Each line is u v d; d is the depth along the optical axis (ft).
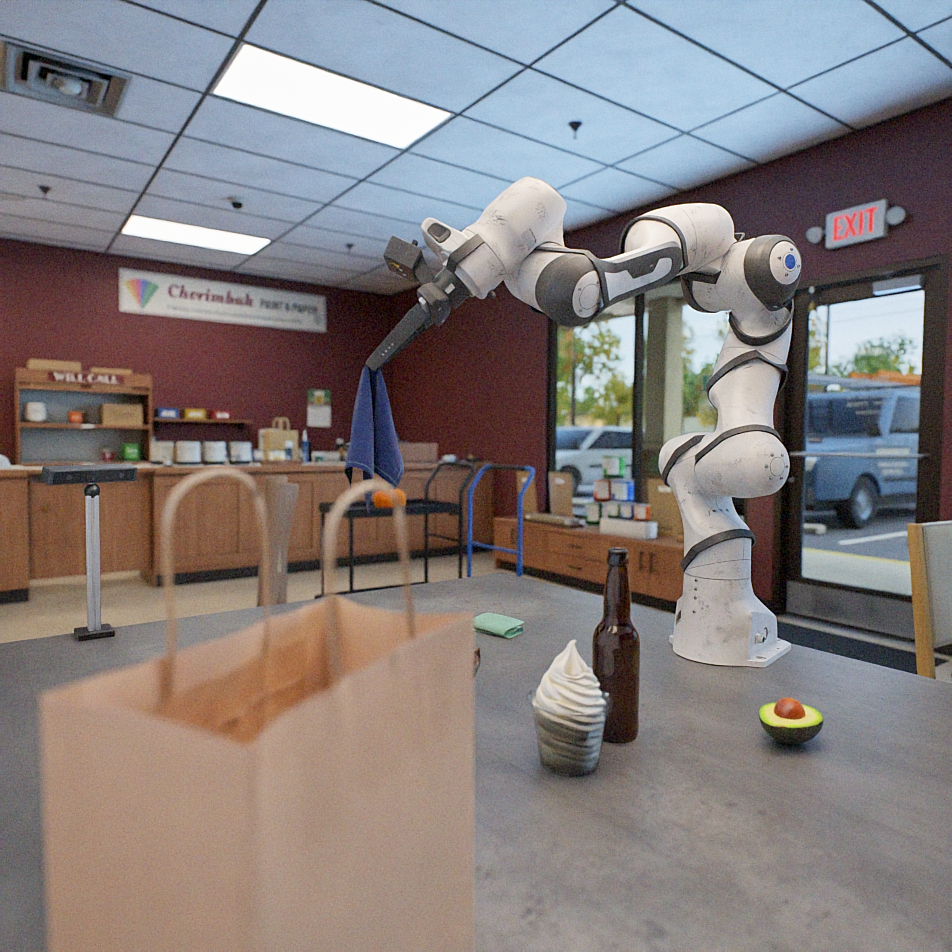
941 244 12.073
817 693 3.323
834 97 11.932
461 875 1.504
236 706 1.389
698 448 3.834
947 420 12.048
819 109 12.352
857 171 13.210
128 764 0.985
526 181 3.097
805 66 10.965
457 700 1.475
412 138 13.717
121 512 16.660
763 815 2.229
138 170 15.448
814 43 10.332
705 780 2.457
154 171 15.498
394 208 17.831
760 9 9.533
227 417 24.156
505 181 15.918
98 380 21.066
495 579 6.003
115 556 16.623
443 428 25.409
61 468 3.965
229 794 0.901
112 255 22.452
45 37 10.343
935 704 3.195
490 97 12.031
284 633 1.524
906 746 2.748
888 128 12.744
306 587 17.240
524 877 1.901
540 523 18.383
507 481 22.325
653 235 3.388
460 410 24.472
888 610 13.105
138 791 0.977
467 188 16.371
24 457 21.255
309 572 19.193
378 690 1.219
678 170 15.187
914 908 1.788
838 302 13.794
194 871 0.933
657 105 12.264
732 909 1.778
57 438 21.741
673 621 4.641
